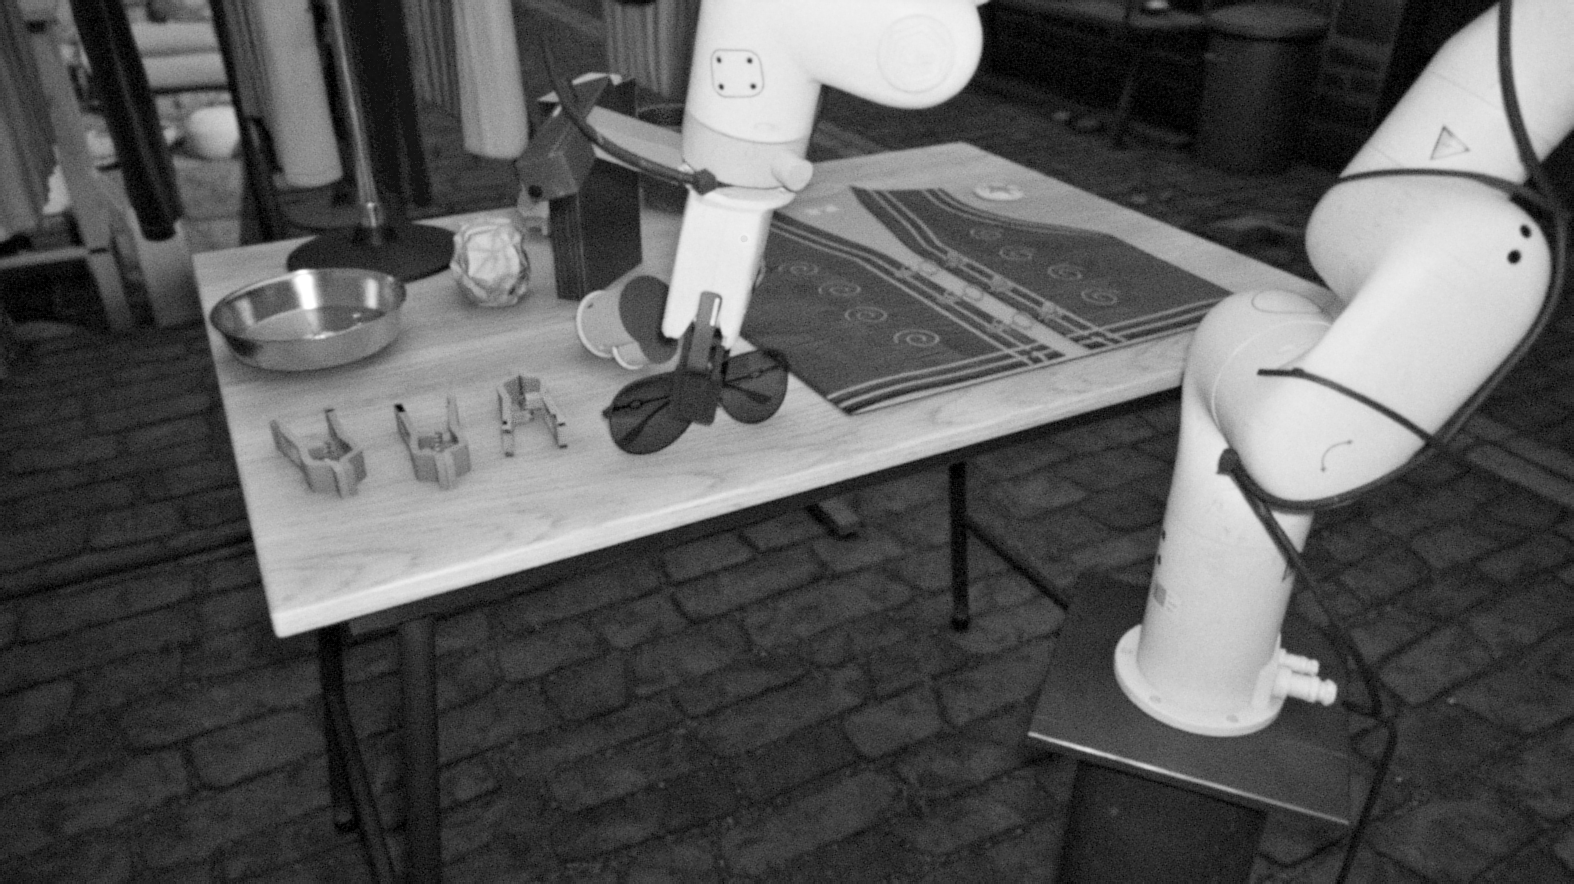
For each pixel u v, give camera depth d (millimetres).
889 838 1440
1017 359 915
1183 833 858
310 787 1498
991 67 5471
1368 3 3795
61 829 1433
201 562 1939
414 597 670
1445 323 601
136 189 1283
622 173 1041
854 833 1444
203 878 1370
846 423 831
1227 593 782
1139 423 2394
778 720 1614
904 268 1093
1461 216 591
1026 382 892
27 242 2667
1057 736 824
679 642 1763
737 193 669
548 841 1429
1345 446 639
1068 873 971
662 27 1649
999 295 1036
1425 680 1696
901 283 1059
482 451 792
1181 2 4480
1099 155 4206
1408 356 612
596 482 757
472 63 1392
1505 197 651
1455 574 1932
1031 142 4339
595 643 1760
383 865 1111
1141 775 804
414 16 1647
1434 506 2119
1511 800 1497
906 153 1463
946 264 1104
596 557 758
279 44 1270
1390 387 621
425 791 819
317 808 1469
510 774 1525
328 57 3700
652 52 1696
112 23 1247
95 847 1408
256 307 949
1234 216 3563
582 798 1488
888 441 808
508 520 717
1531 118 620
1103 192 3794
